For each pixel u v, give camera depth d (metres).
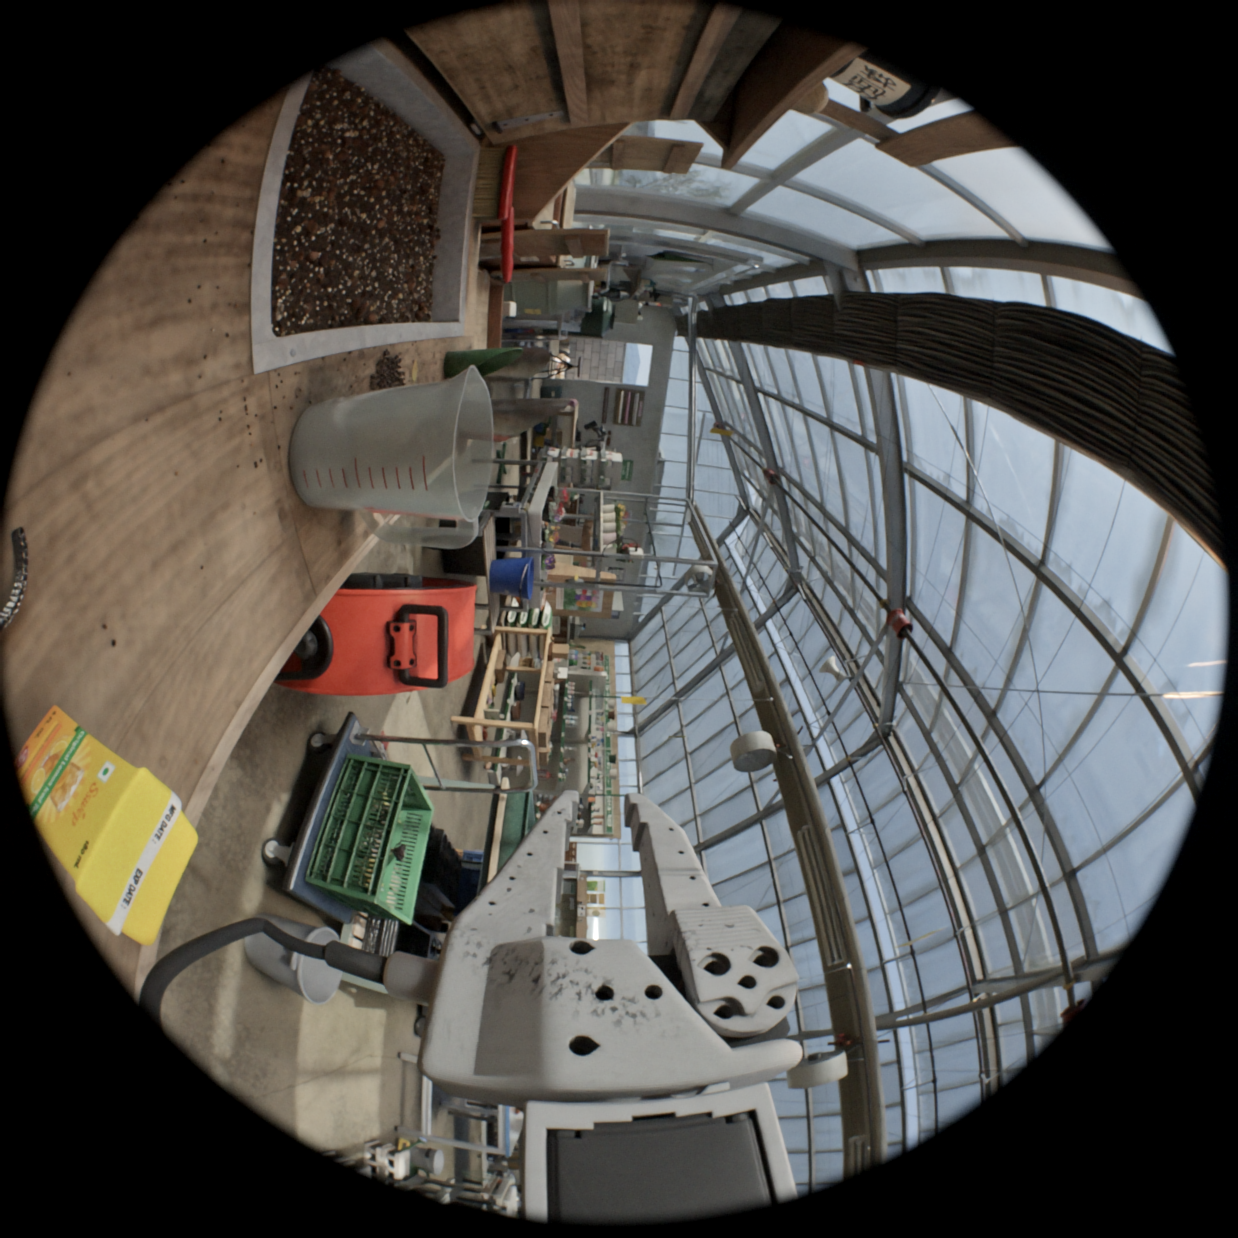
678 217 1.372
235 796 0.843
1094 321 0.342
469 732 3.408
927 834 2.940
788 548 5.934
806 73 0.129
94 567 0.088
